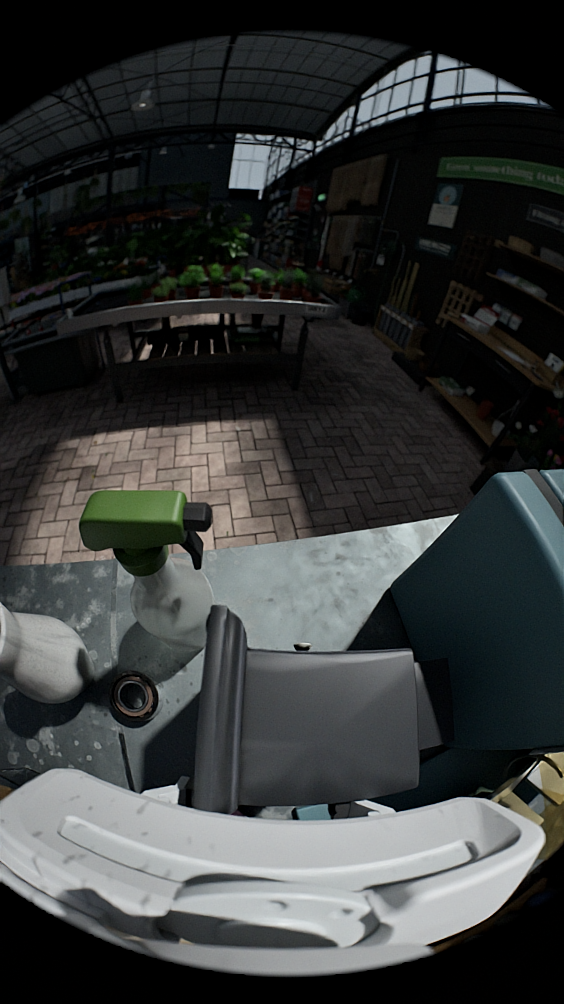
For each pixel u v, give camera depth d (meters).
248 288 2.181
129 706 0.247
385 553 0.441
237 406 2.152
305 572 0.405
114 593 0.341
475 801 0.064
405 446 2.132
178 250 4.232
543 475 0.231
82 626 0.303
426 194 2.073
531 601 0.174
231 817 0.071
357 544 0.445
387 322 3.551
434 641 0.297
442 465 2.065
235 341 2.058
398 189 2.451
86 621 0.309
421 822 0.061
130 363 1.836
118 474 1.600
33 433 1.732
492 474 1.701
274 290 2.216
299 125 3.117
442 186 1.769
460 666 0.250
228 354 2.017
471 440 2.392
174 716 0.262
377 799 0.209
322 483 1.761
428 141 1.428
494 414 2.418
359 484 1.800
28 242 5.370
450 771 0.227
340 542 0.444
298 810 0.199
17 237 4.600
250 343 2.154
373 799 0.209
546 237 1.082
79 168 4.661
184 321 3.356
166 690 0.280
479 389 2.541
